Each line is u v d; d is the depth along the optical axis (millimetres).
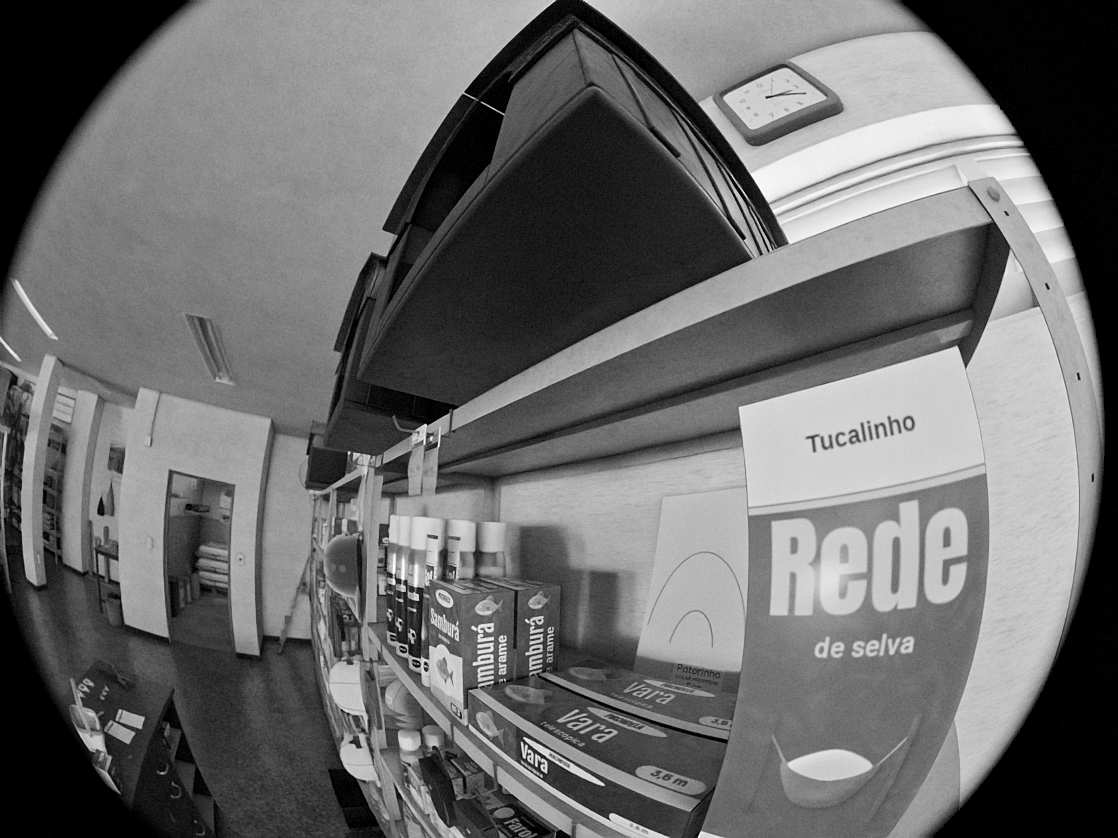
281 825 564
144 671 1052
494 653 415
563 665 615
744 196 310
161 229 659
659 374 362
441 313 266
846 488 135
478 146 412
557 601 501
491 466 925
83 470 1804
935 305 155
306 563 3805
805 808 73
